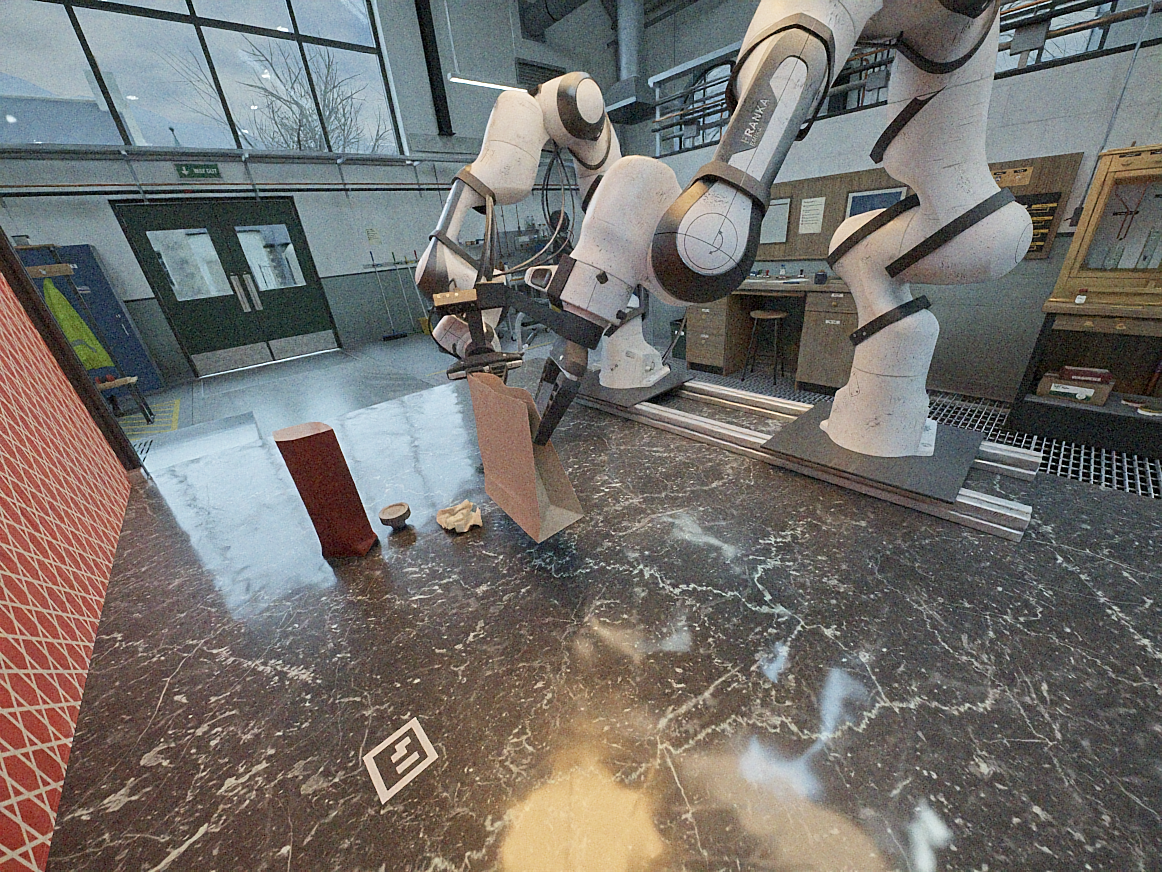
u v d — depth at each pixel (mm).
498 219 8238
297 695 454
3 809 318
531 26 7480
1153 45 2133
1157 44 2121
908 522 628
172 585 632
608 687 436
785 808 332
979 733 366
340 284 6761
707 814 333
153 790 377
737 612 508
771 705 405
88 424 868
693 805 339
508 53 7491
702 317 4016
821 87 389
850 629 473
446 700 437
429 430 1110
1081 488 665
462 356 818
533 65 7837
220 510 823
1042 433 2566
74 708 449
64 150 4432
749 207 378
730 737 383
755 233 386
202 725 430
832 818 323
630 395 1093
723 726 392
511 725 409
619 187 446
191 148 5019
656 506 719
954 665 424
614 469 845
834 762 357
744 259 386
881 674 423
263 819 352
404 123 6729
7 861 302
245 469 985
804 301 3908
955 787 333
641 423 1039
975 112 500
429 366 5443
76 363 869
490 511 746
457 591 577
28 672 409
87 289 4709
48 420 699
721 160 375
